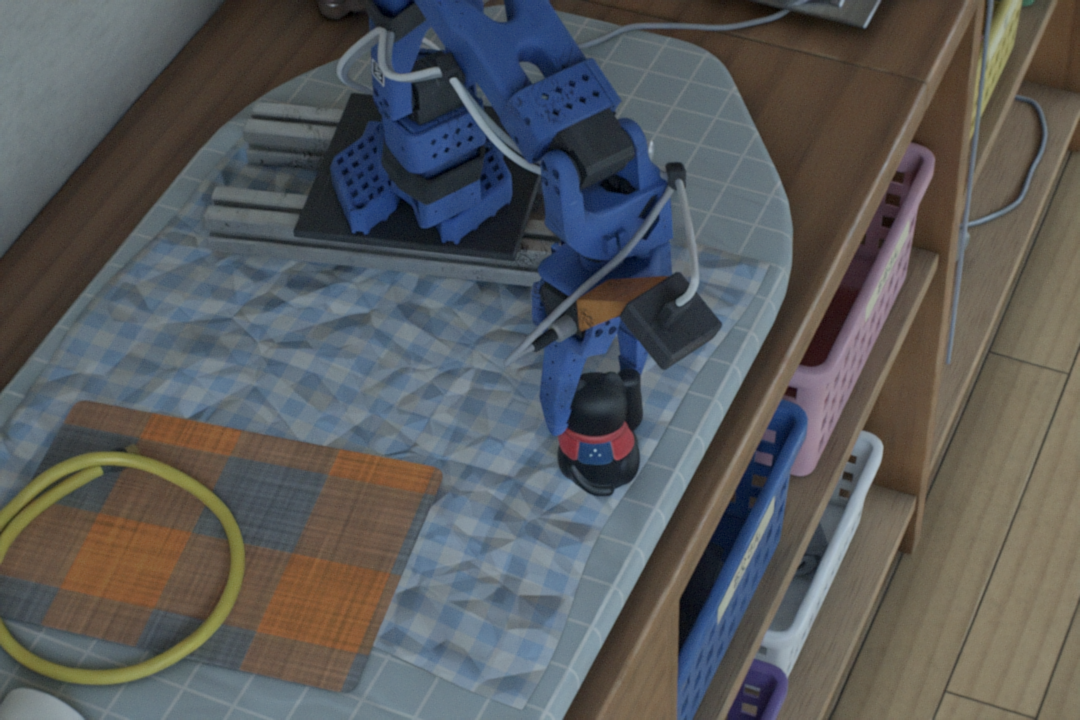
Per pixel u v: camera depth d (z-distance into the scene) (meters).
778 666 2.000
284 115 1.483
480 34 1.171
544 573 1.247
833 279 1.461
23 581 1.254
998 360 2.439
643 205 1.187
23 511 1.280
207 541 1.270
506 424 1.326
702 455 1.324
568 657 1.208
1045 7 2.211
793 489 1.788
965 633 2.186
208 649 1.217
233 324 1.392
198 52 1.637
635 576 1.258
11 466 1.316
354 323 1.389
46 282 1.473
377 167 1.405
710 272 1.408
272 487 1.296
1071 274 2.528
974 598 2.216
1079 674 2.145
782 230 1.434
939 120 1.872
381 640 1.219
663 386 1.342
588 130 1.160
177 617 1.233
